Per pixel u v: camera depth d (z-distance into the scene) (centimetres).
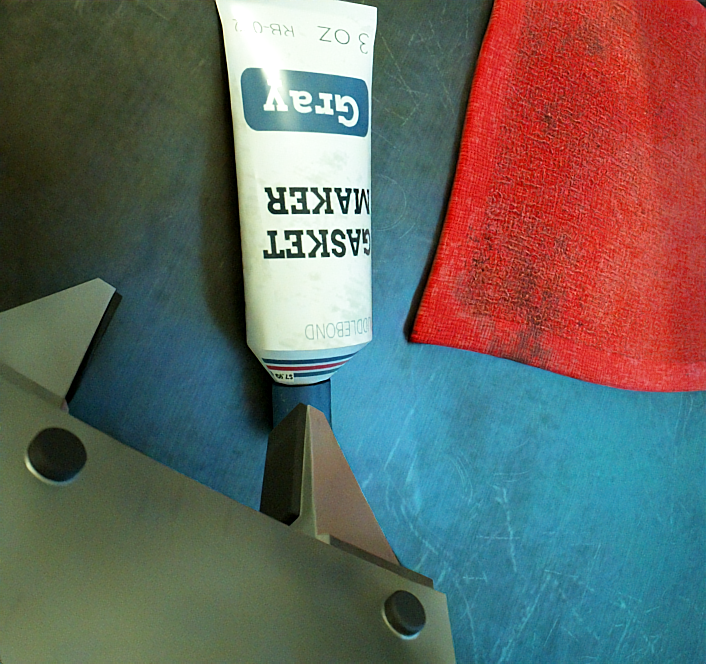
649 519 32.8
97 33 20.5
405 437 25.4
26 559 5.8
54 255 18.9
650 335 33.7
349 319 21.0
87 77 20.1
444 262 26.9
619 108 34.4
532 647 27.6
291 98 22.6
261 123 21.9
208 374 21.3
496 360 28.5
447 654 8.8
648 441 33.4
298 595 7.9
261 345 20.2
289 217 21.1
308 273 20.7
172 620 6.4
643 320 33.6
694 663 33.6
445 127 28.3
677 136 36.9
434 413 26.3
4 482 6.2
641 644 31.5
